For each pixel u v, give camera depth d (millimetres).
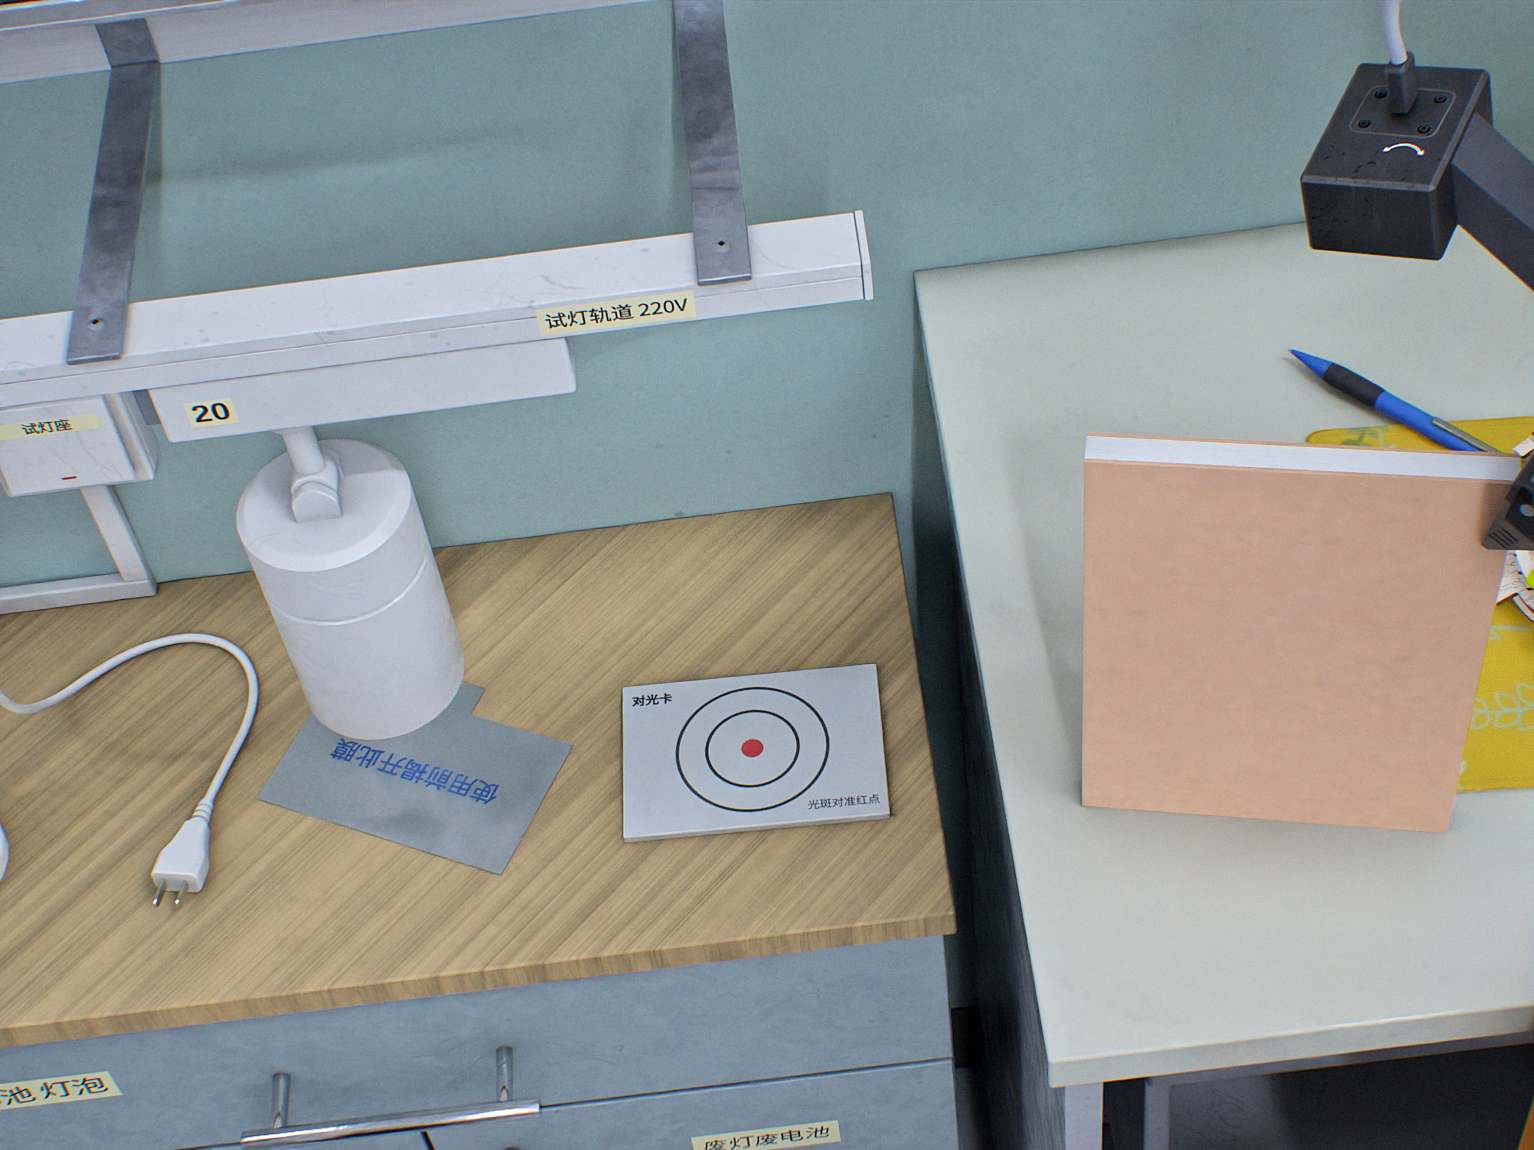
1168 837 1092
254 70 1203
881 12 1208
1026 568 1199
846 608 1426
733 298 1065
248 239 1287
